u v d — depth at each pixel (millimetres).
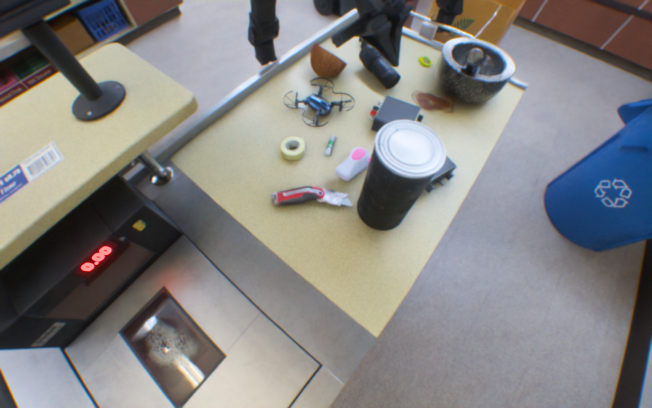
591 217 1186
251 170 580
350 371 399
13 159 337
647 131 913
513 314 1201
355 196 546
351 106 630
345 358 409
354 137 619
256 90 704
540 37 2320
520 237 1385
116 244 390
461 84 602
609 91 1958
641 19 1798
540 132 1744
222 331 429
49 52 296
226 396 384
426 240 499
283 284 466
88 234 372
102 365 402
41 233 304
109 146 343
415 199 408
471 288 1267
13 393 378
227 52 2213
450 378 1086
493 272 1300
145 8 2247
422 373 1100
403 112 599
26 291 332
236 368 403
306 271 477
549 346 1127
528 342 1140
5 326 310
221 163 591
